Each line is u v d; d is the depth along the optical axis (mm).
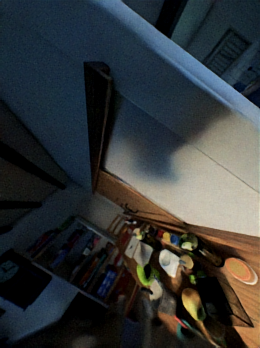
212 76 138
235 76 1643
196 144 162
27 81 272
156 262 576
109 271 1306
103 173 489
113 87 158
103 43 122
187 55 144
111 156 366
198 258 435
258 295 270
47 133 523
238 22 1314
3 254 1182
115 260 1467
